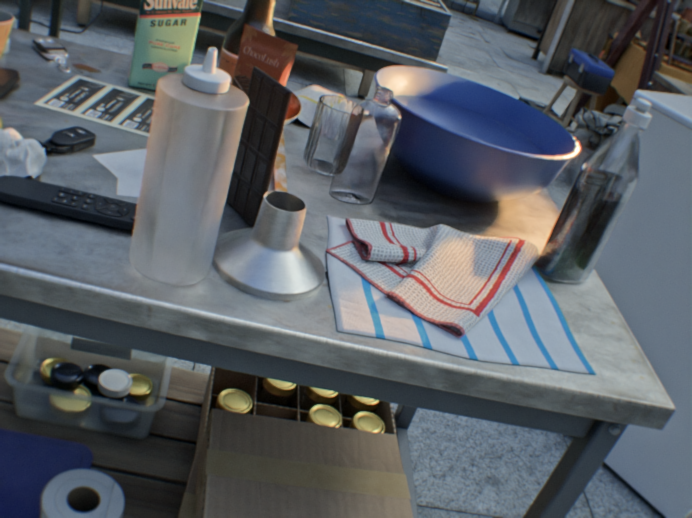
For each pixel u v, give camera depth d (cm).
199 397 149.1
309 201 93.6
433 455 183.6
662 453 182.9
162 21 105.9
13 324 178.9
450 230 93.0
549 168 100.9
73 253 68.9
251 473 98.2
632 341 86.3
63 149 85.3
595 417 75.6
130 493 123.0
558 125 116.3
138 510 120.4
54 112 94.8
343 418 140.7
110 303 66.1
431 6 233.1
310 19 226.2
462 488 176.0
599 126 383.0
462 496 173.6
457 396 78.1
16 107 92.9
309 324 70.4
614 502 186.2
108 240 72.6
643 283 182.9
